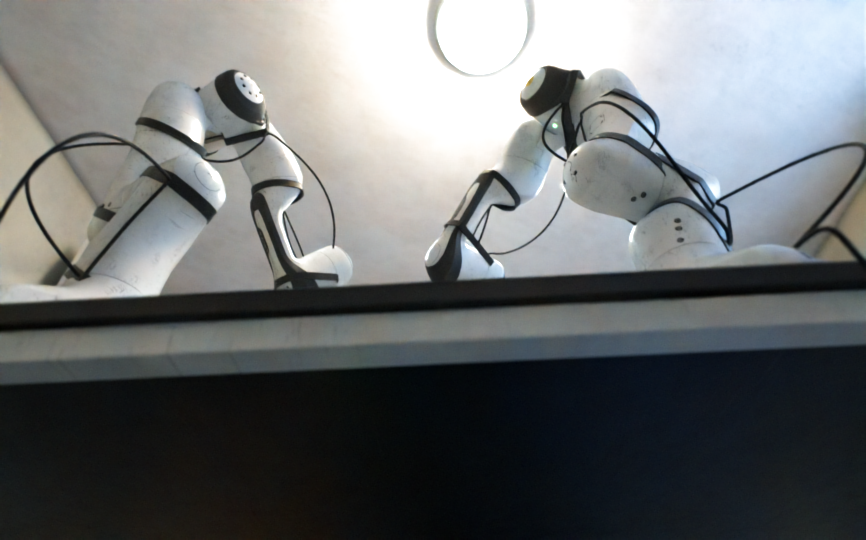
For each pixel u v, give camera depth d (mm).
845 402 579
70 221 2069
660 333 423
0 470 657
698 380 540
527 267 2561
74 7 1662
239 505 757
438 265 1029
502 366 514
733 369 526
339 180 2165
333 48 1773
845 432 631
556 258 2521
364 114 1952
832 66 1856
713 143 2075
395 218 2319
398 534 862
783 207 2320
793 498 784
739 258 544
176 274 2544
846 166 2168
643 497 768
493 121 1984
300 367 447
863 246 2251
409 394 547
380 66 1822
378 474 690
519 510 795
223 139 1054
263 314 449
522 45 1743
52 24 1698
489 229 2377
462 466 678
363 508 776
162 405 553
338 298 450
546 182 2195
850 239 2320
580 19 1722
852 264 447
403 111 1947
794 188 2245
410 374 520
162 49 1763
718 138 2059
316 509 774
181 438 606
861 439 646
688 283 441
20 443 606
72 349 438
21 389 525
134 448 622
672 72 1859
